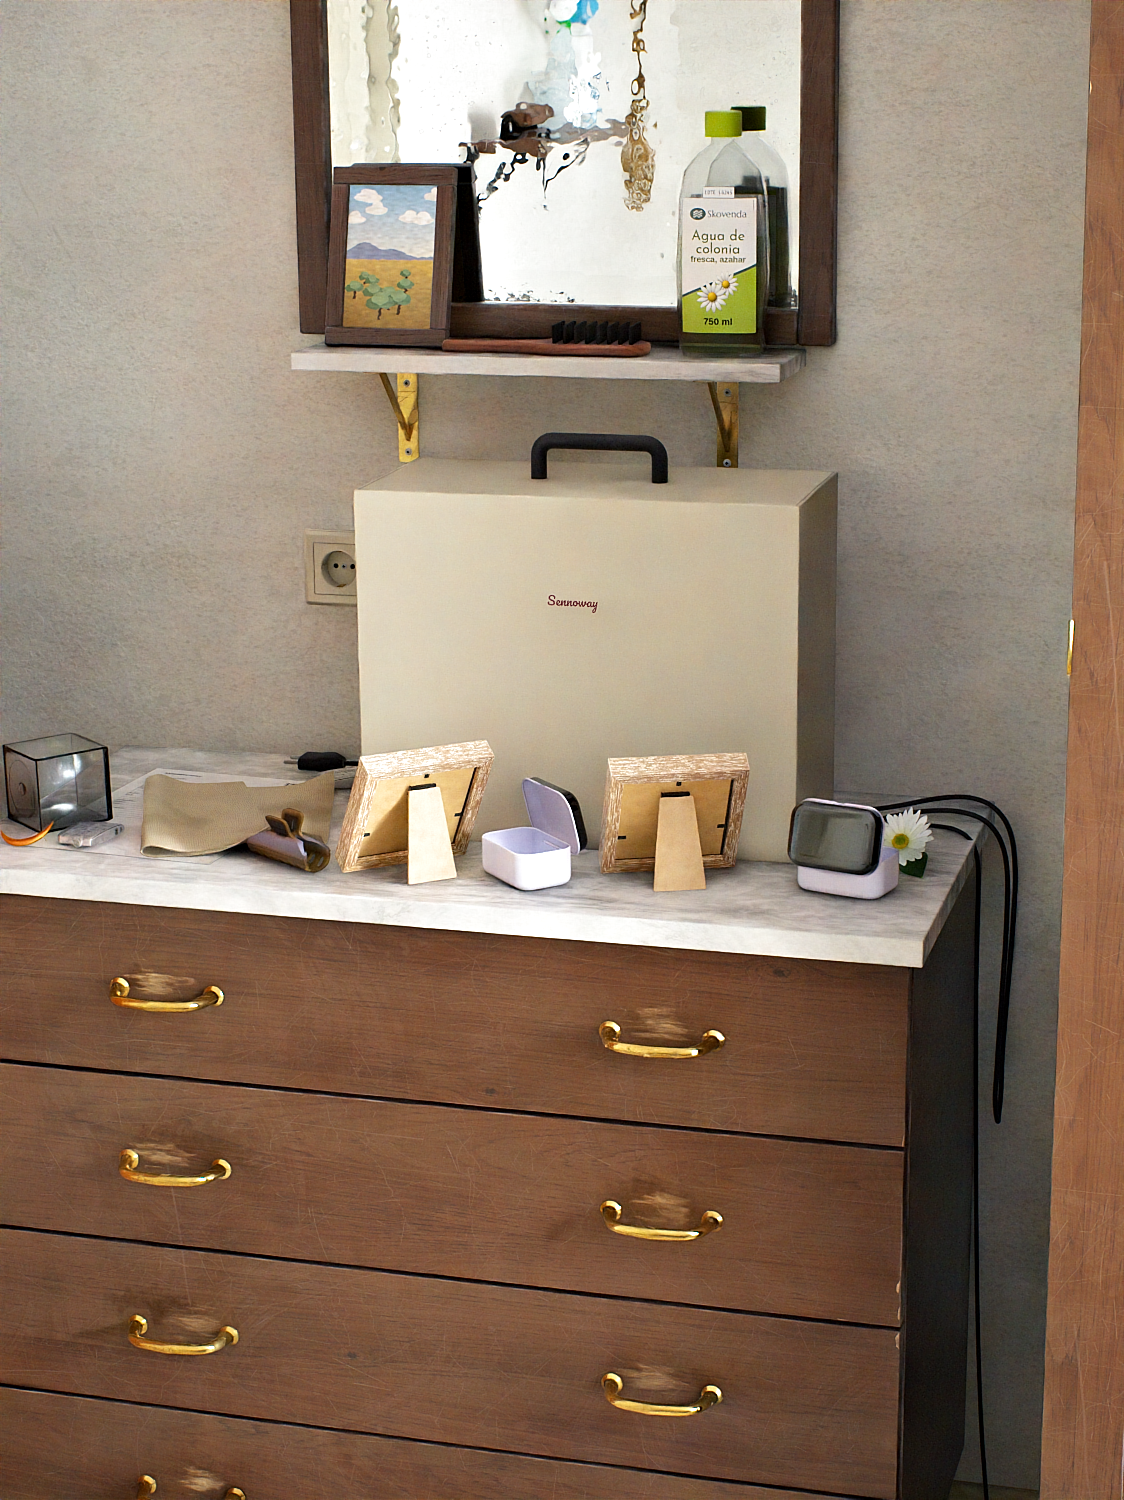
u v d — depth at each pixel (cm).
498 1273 273.8
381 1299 278.0
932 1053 271.3
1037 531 289.2
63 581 320.2
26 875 275.8
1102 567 227.9
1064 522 288.2
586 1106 266.9
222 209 304.3
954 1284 297.5
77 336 312.4
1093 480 226.4
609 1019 264.1
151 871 275.0
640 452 298.4
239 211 303.8
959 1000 287.4
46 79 306.1
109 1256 285.2
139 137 304.8
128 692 321.3
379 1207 275.5
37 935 278.4
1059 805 295.5
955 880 270.3
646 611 272.8
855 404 291.0
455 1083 270.0
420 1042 270.0
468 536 275.7
